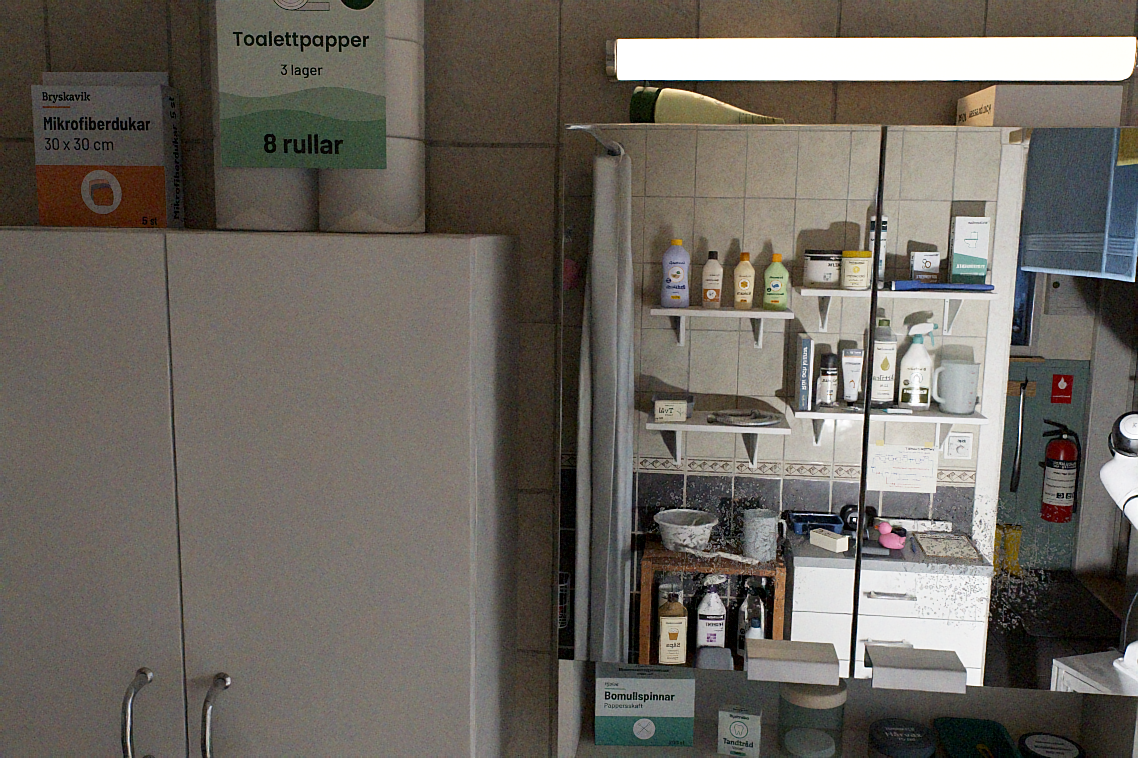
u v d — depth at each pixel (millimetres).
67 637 1064
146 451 1023
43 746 1087
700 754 1166
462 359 972
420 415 985
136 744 1074
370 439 994
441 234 1094
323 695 1040
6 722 1088
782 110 1144
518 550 1257
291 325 986
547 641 1270
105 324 1008
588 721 1239
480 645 1051
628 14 1148
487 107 1181
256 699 1050
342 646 1030
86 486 1036
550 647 1271
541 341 1215
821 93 1137
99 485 1034
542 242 1197
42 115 1173
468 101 1182
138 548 1040
